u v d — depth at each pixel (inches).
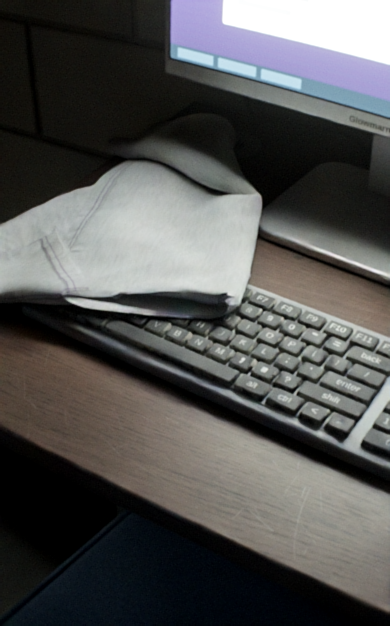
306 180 38.63
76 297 31.28
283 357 28.77
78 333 30.58
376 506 24.87
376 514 24.64
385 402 27.34
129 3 46.02
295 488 25.49
